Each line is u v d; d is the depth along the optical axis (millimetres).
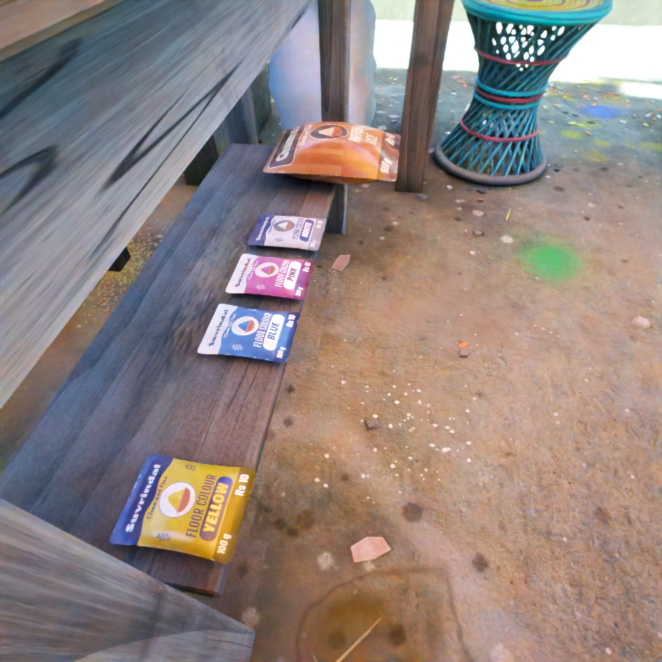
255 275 507
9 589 116
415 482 554
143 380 430
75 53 133
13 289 120
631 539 504
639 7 1878
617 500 535
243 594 473
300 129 682
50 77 125
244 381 427
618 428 601
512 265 840
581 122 1271
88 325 750
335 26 623
